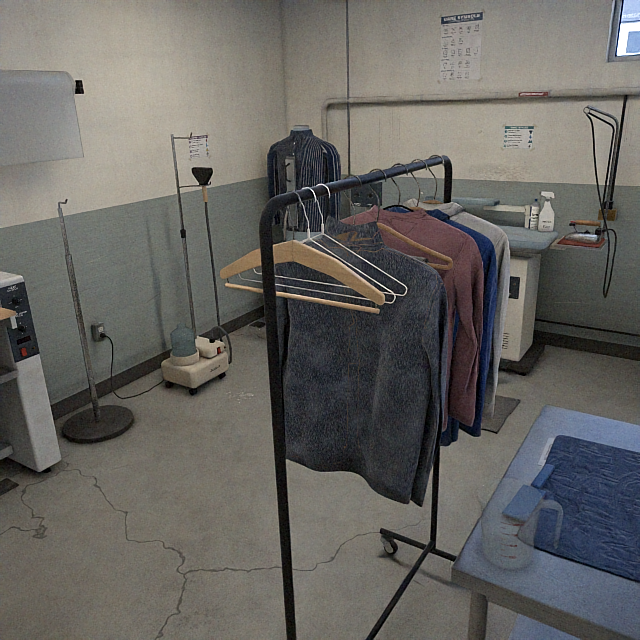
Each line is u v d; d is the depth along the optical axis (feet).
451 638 6.856
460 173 14.603
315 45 15.626
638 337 13.566
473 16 13.349
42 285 11.284
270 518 8.926
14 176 10.495
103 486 9.816
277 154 15.158
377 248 4.485
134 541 8.551
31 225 10.907
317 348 5.092
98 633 7.078
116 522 8.955
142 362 13.708
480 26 13.334
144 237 13.174
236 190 15.500
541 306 14.540
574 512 4.467
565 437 5.443
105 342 12.738
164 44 12.791
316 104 16.143
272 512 9.055
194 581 7.798
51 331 11.603
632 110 12.277
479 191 14.488
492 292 5.409
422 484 4.915
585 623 3.582
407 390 4.654
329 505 9.169
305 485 9.664
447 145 14.563
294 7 15.615
